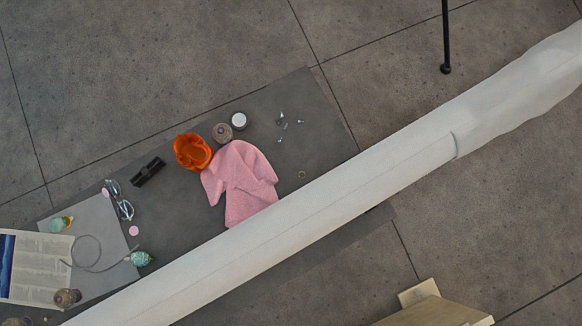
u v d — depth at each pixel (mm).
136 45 2099
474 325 1294
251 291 1333
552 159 2006
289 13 2123
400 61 2083
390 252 1939
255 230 1203
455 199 1976
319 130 1413
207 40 2101
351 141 1407
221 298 1329
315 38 2102
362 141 2020
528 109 1288
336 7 2128
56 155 2012
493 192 1981
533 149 2013
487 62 2084
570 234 1947
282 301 1906
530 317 1888
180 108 2047
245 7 2129
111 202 1376
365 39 2101
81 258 1345
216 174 1371
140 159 1399
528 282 1913
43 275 1338
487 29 2112
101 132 2029
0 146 2019
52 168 2002
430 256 1935
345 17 2120
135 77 2072
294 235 1202
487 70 2077
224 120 1419
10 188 1986
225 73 2074
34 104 2053
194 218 1369
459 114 1252
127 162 2006
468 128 1247
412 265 1936
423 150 1233
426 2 2134
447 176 1993
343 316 1895
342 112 2042
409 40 2101
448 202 1974
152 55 2090
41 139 2024
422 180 1991
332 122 1418
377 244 1945
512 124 1297
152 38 2104
